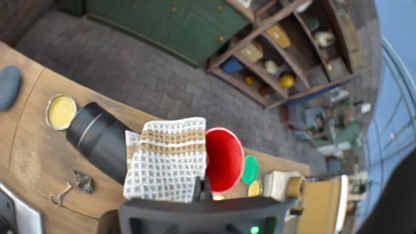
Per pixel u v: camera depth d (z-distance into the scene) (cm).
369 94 145.5
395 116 100.9
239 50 136.5
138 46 125.5
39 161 10.7
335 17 61.7
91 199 14.9
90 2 75.0
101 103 20.9
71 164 14.8
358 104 176.0
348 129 258.1
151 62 129.9
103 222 11.9
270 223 6.1
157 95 124.8
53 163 12.6
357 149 391.4
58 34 72.2
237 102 186.1
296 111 222.1
